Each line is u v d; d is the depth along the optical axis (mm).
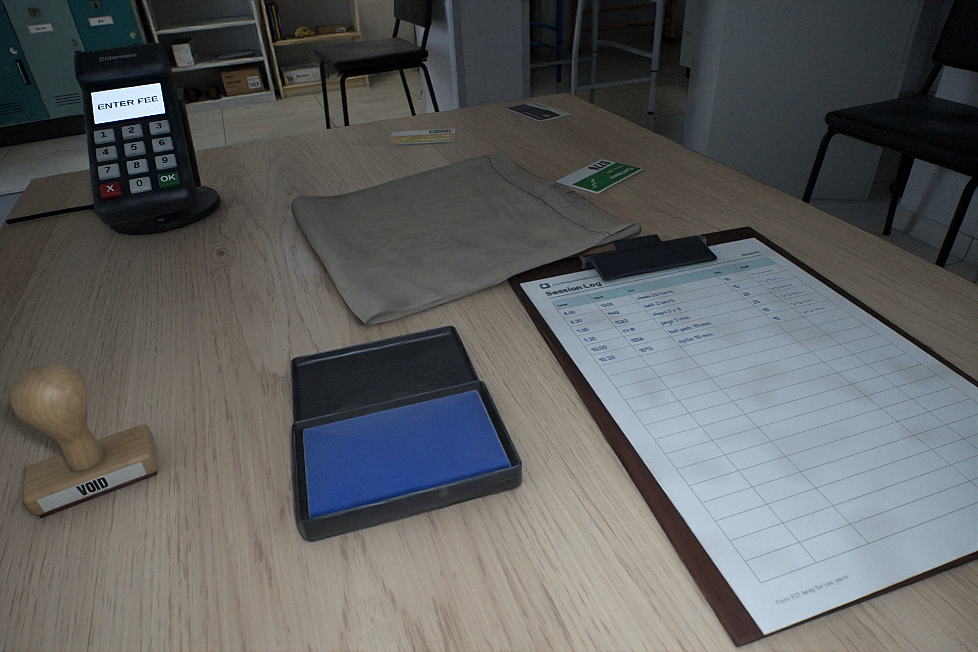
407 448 319
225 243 565
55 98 3468
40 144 3521
